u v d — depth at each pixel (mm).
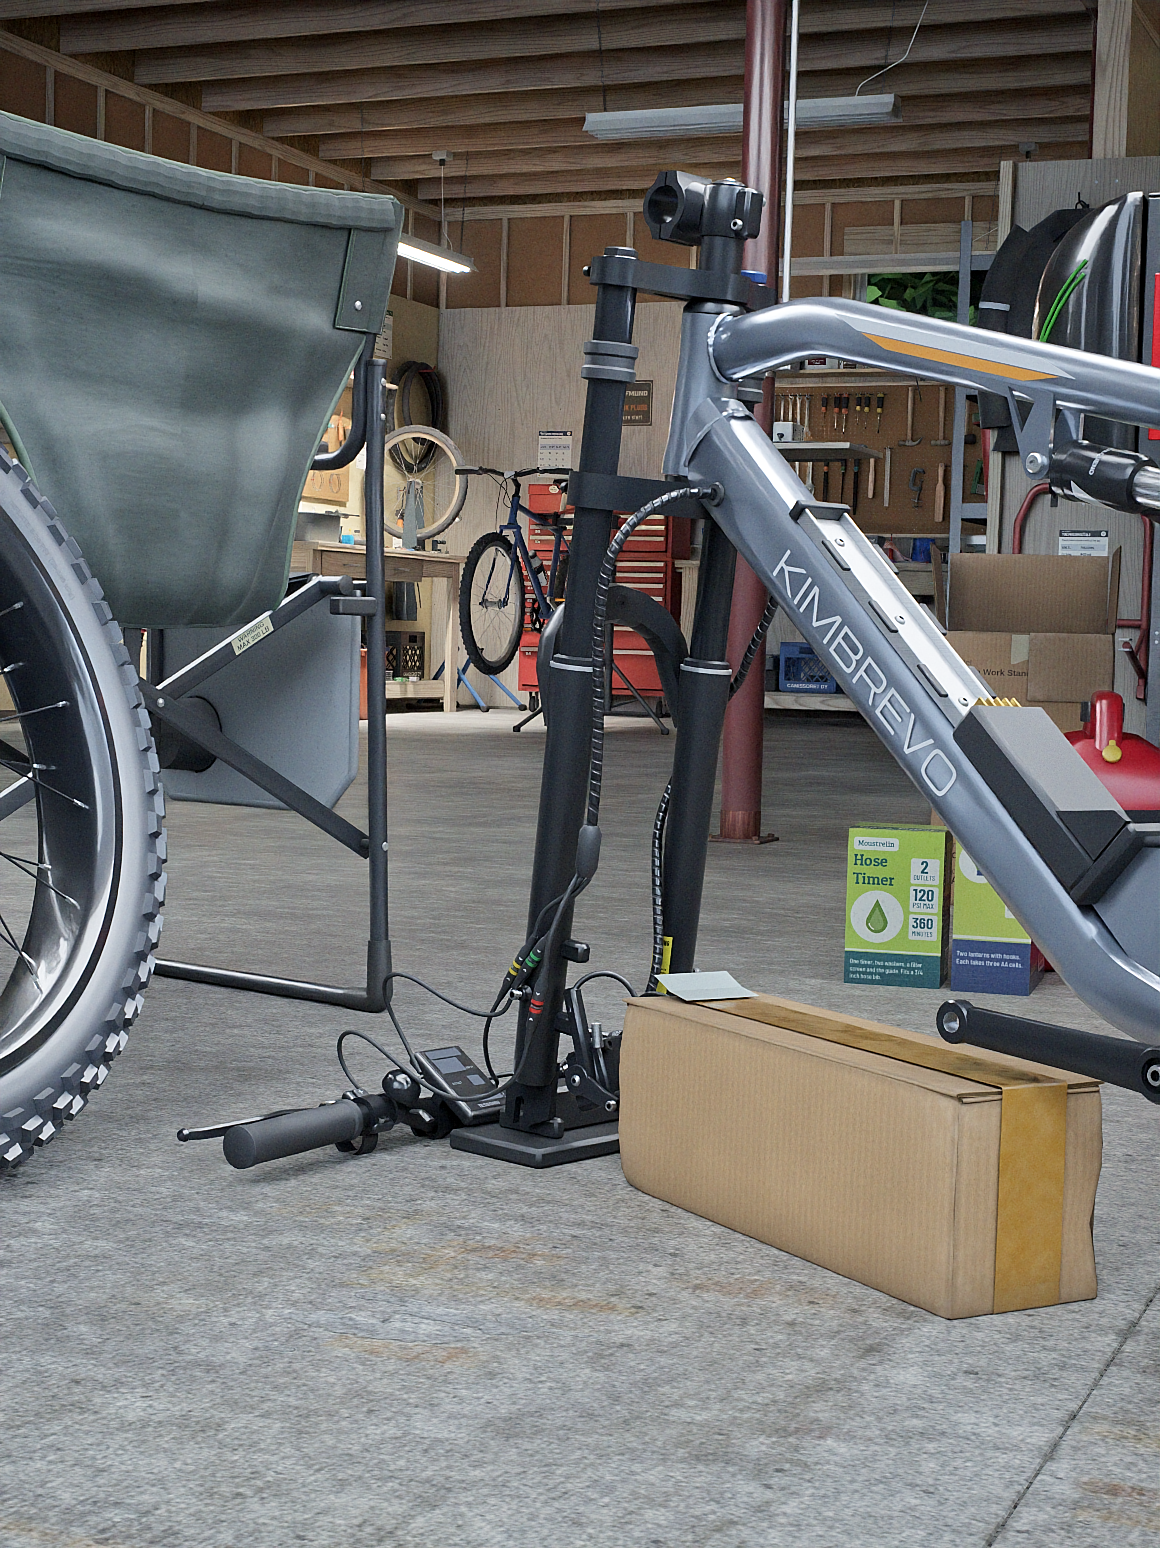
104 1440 1284
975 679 1758
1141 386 1594
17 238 2316
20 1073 1839
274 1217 1782
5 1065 1825
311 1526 1169
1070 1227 1606
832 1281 1647
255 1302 1555
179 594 2508
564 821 1952
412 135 12841
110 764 2036
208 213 2471
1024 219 7322
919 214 13358
